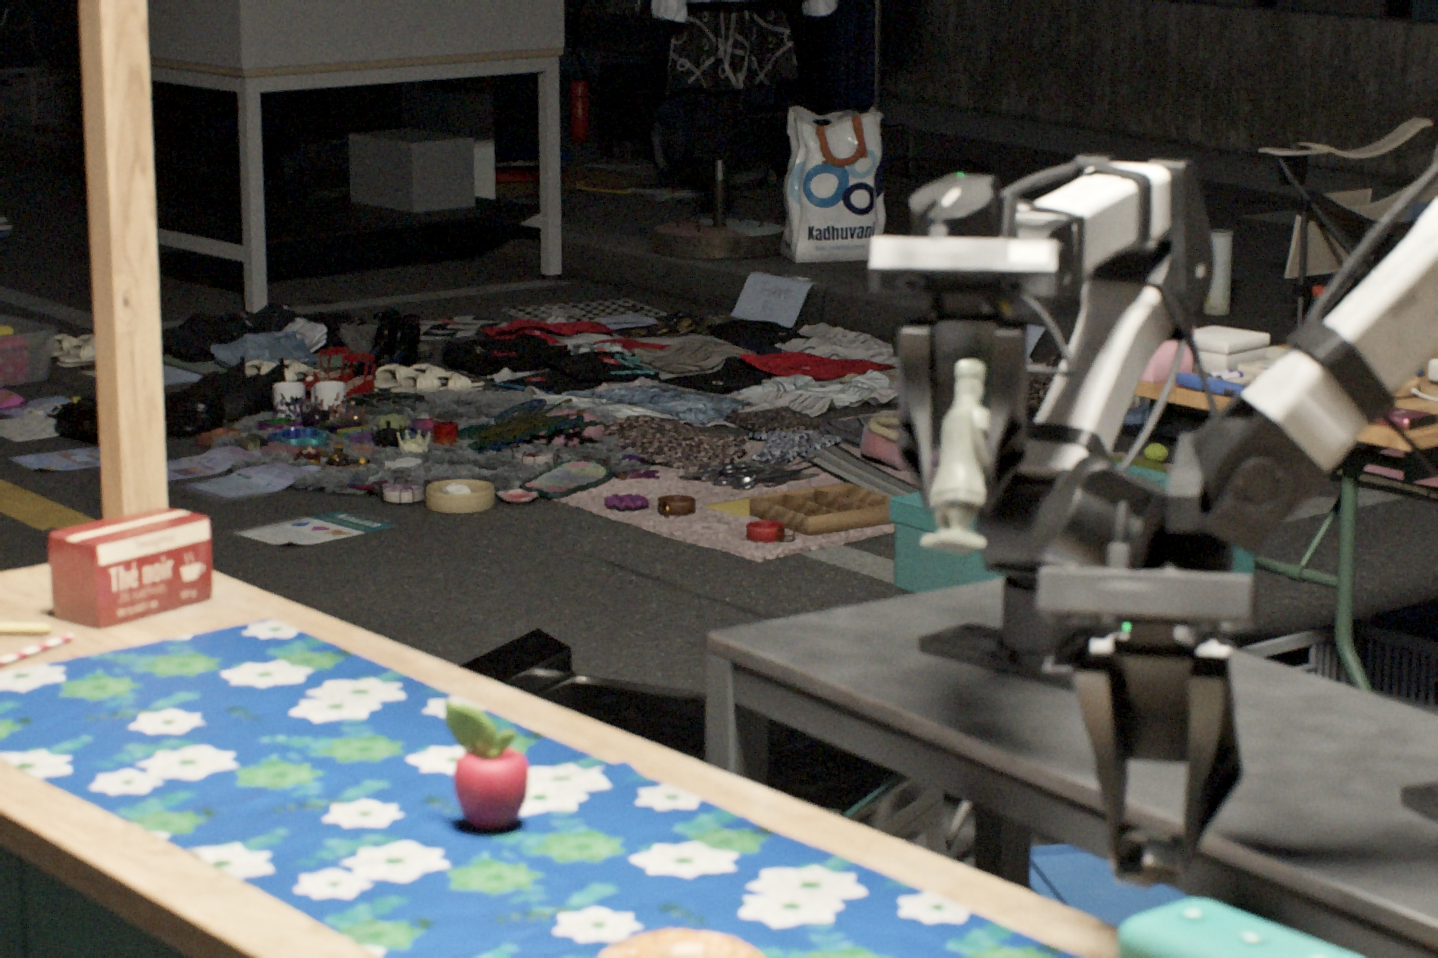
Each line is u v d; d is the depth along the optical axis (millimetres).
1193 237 2367
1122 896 3632
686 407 8029
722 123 9970
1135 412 7900
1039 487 2267
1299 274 8225
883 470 7355
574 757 2208
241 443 7595
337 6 9515
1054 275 2002
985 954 1833
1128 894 3638
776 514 6797
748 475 7185
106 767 2188
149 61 9766
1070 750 2116
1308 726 2170
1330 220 8234
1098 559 1832
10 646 2502
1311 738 2142
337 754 2216
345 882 1956
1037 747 2123
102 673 2422
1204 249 2390
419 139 10226
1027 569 2289
